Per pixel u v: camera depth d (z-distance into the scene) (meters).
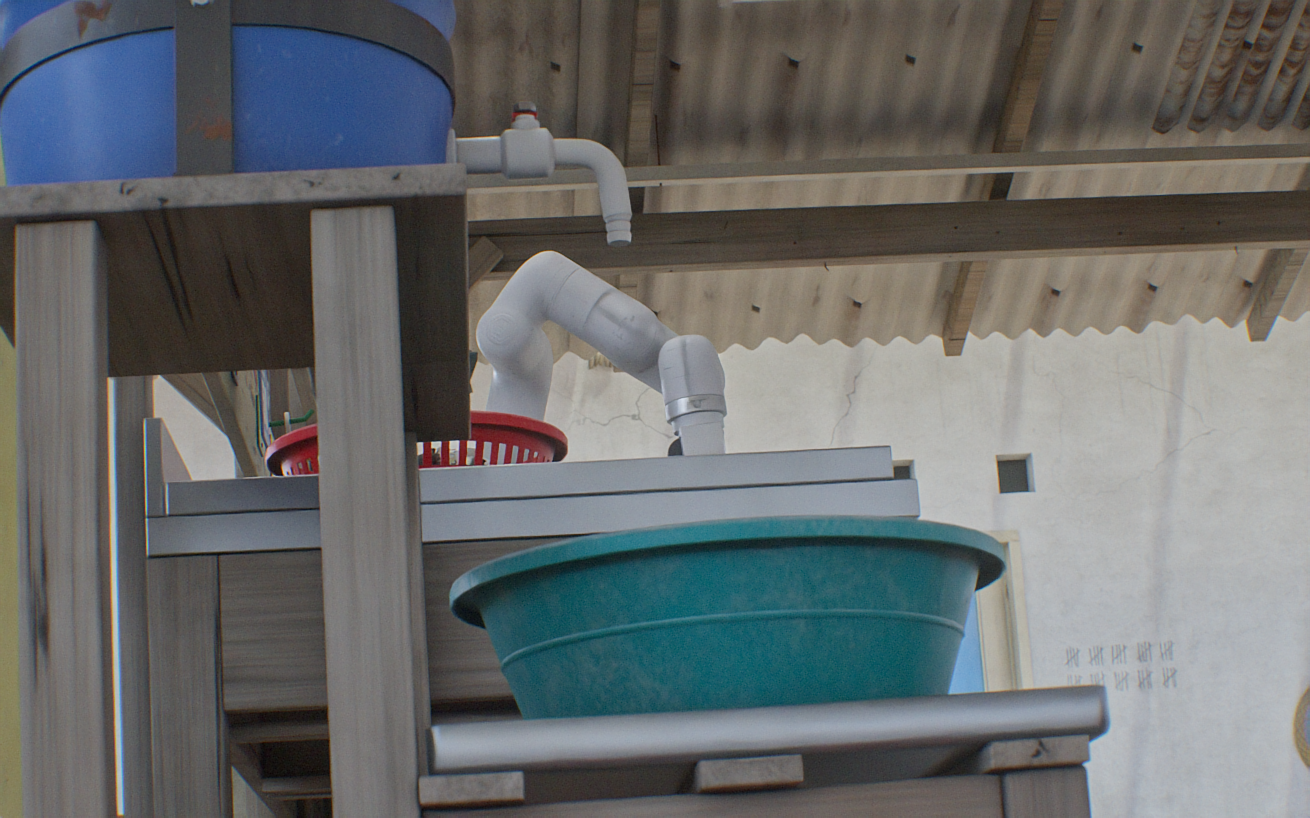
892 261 5.165
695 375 3.203
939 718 1.478
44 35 1.610
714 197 5.268
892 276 5.586
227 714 2.102
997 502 8.821
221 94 1.558
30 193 1.509
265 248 1.601
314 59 1.593
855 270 5.565
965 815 1.473
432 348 1.851
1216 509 8.866
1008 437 8.882
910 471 8.923
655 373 3.301
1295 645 8.761
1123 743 8.636
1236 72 5.016
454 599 1.644
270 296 1.700
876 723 1.475
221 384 2.665
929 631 1.595
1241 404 8.970
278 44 1.584
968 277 5.482
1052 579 8.765
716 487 2.140
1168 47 4.934
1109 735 8.640
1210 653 8.735
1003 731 1.478
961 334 5.693
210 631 2.081
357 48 1.614
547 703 1.602
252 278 1.659
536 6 4.685
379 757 1.449
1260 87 5.074
